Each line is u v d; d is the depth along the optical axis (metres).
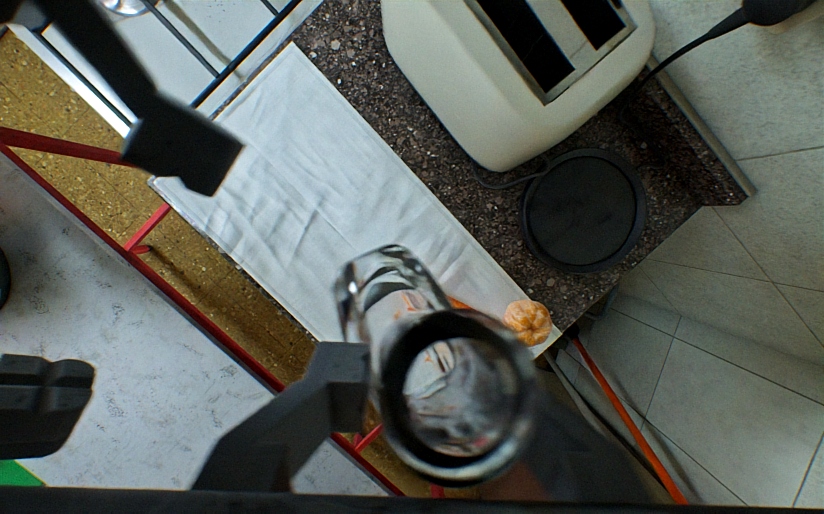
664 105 0.433
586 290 0.516
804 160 0.373
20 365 0.080
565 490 0.062
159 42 0.490
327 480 0.655
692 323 0.888
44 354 0.603
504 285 0.508
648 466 0.886
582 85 0.293
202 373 0.619
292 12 0.493
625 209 0.487
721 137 0.431
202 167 0.071
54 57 0.480
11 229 0.575
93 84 0.493
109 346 0.606
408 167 0.482
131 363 0.611
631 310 1.114
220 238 0.482
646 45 0.291
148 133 0.063
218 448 0.062
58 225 0.577
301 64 0.459
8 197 0.568
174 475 0.641
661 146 0.483
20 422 0.073
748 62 0.345
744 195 0.452
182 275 1.375
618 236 0.491
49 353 0.603
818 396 0.610
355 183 0.481
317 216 0.484
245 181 0.474
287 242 0.487
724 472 0.728
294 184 0.477
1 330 0.594
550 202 0.481
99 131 1.296
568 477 0.062
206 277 1.380
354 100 0.468
